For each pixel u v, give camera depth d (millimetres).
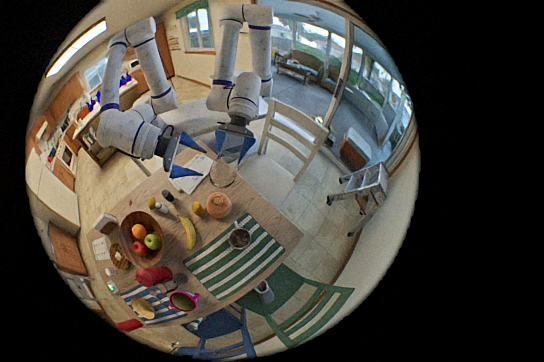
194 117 1046
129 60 2446
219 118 1011
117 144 282
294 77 3230
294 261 915
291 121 2000
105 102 339
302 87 2810
